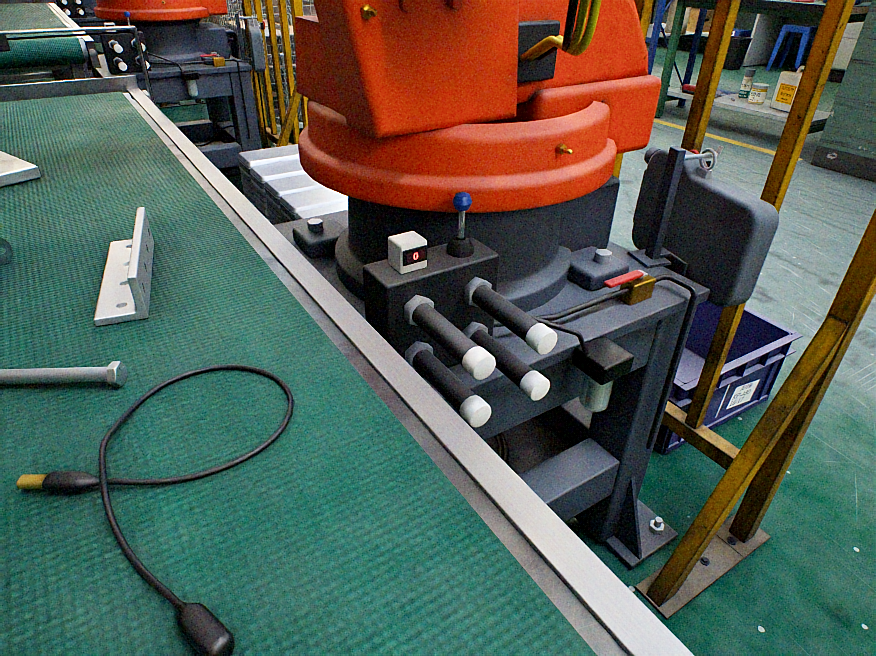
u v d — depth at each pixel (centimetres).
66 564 29.1
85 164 81.1
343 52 61.7
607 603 28.2
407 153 70.6
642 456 113.9
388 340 67.6
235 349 44.7
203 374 42.1
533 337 61.5
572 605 28.5
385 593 28.0
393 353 45.3
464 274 69.1
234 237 61.8
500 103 71.5
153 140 91.5
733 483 105.3
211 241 60.9
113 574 28.6
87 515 31.6
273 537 30.6
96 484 32.6
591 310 88.8
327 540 30.5
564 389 87.2
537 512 32.7
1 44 99.6
